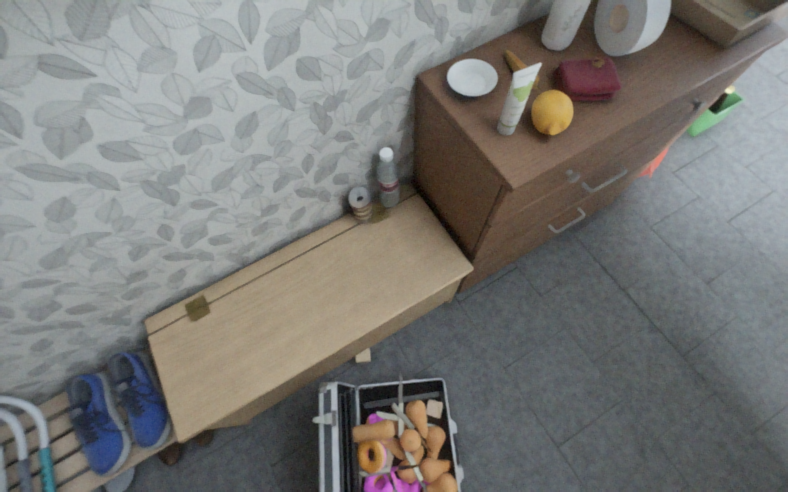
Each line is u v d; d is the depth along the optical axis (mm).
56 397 1104
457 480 1165
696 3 819
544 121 698
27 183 577
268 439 1303
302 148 831
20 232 638
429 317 1456
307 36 621
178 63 550
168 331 1019
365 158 985
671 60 811
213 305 1044
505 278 1507
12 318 790
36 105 499
